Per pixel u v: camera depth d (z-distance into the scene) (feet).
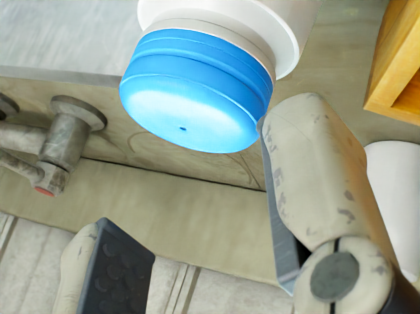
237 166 1.563
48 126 1.769
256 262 1.590
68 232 1.927
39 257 1.918
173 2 0.437
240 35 0.421
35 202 1.943
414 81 0.697
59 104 1.470
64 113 1.477
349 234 0.206
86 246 0.337
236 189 1.717
